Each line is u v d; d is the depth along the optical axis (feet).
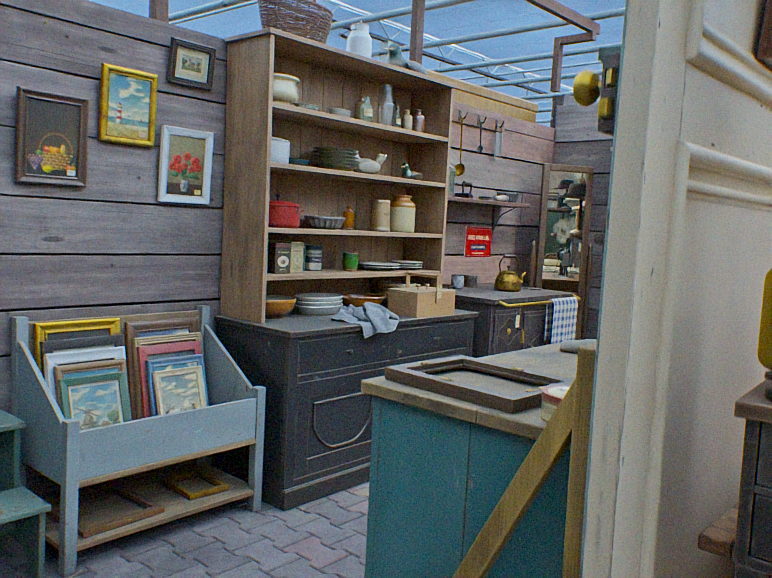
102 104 8.650
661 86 3.004
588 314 16.539
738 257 4.188
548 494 3.601
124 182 9.057
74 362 8.464
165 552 8.119
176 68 9.382
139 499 8.643
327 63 10.875
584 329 16.121
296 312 11.018
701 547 3.487
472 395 3.930
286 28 9.765
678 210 3.204
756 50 4.023
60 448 7.522
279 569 7.843
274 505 9.491
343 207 11.871
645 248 3.058
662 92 3.018
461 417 3.873
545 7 14.773
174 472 9.784
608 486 3.115
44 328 8.358
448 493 4.026
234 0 16.350
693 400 3.849
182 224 9.725
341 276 10.735
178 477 9.435
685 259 3.549
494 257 15.584
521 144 15.928
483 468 3.860
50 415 7.661
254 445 9.232
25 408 8.088
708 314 3.893
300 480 9.565
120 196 9.036
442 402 3.958
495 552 3.617
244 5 19.119
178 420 8.334
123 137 8.923
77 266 8.713
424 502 4.146
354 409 10.256
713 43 3.467
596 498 3.154
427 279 12.766
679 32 3.083
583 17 15.952
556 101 17.290
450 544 4.029
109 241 8.981
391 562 4.337
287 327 9.473
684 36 3.129
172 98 9.438
